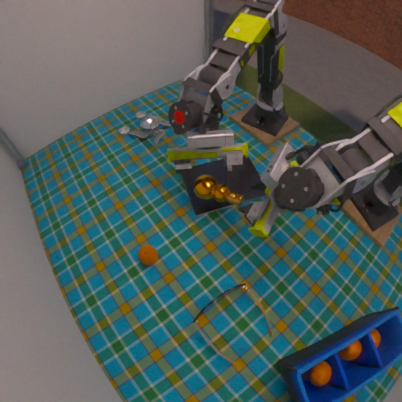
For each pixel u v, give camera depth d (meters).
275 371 0.425
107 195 0.674
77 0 0.508
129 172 0.719
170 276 0.547
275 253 0.574
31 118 0.686
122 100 0.902
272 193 0.415
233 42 0.414
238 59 0.405
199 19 0.825
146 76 0.890
